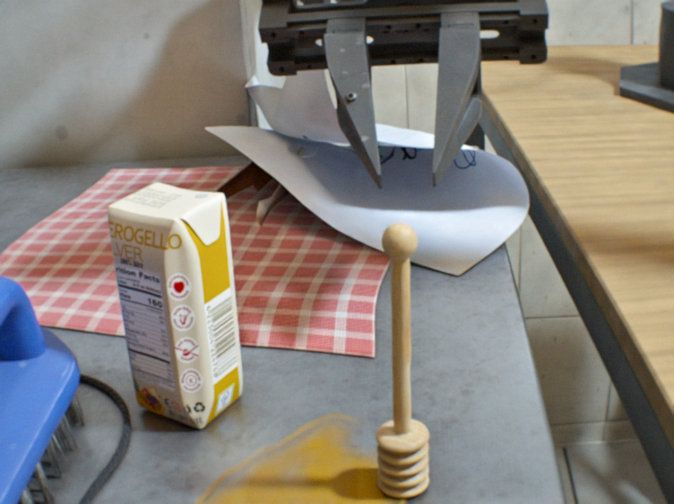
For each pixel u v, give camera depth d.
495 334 0.438
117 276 0.365
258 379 0.418
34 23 0.732
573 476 1.646
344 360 0.428
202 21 0.720
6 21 0.733
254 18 0.778
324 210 0.573
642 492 1.569
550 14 1.401
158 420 0.390
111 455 0.367
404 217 0.582
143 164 0.745
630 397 0.386
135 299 0.364
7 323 0.362
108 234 0.600
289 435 0.374
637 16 1.383
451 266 0.513
